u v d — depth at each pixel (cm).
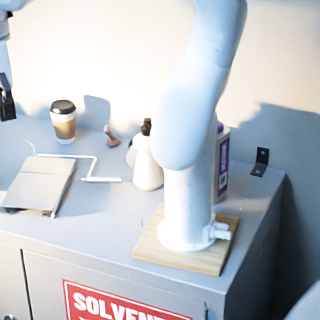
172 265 135.0
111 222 147.8
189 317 136.4
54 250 142.1
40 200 150.6
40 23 171.9
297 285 181.9
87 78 174.7
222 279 132.4
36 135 179.5
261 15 147.6
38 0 168.6
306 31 145.4
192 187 129.4
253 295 158.5
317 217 168.3
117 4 160.3
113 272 138.4
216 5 107.2
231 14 108.7
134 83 169.8
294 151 161.5
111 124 179.2
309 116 155.3
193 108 111.7
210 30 111.7
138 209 151.8
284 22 146.4
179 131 114.6
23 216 149.9
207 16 110.0
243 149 166.9
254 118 161.2
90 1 162.8
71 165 162.5
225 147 147.9
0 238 147.2
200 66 112.1
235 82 158.4
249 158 167.5
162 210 148.3
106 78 172.4
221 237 136.2
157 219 145.6
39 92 183.5
